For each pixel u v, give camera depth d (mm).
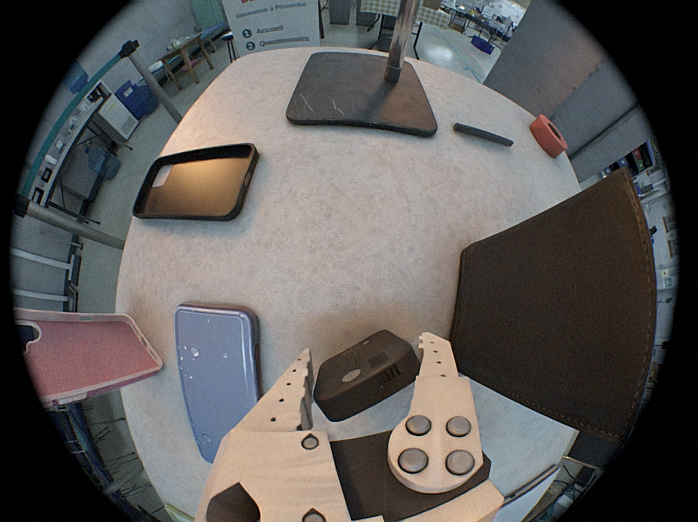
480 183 154
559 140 154
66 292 622
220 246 131
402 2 65
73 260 730
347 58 180
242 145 139
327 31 1545
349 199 142
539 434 98
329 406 65
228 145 137
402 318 127
